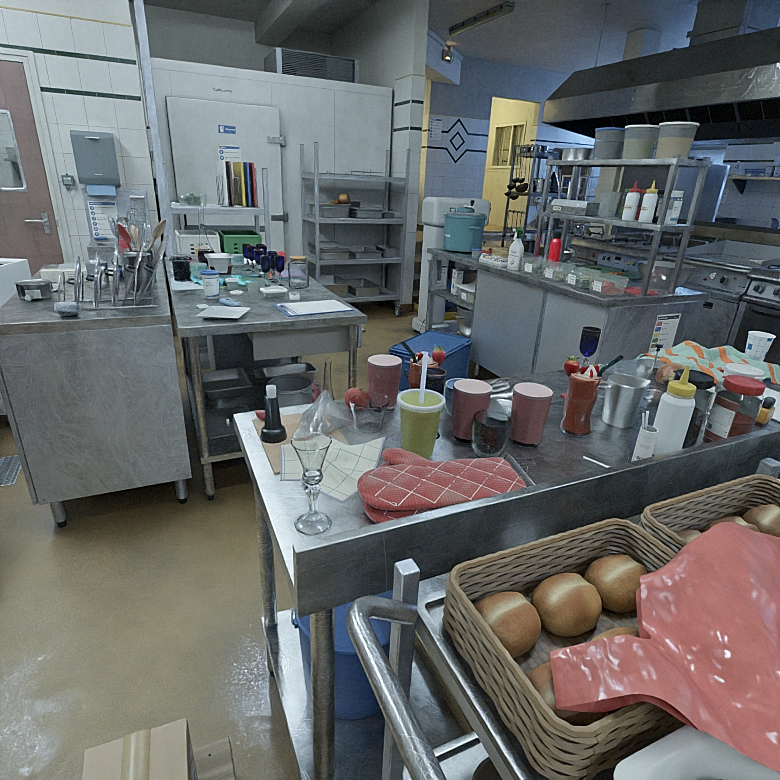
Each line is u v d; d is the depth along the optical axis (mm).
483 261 3601
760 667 483
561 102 5343
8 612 1721
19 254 3937
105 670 1540
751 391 1098
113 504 2294
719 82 3874
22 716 1402
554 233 3337
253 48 6516
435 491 882
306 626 1163
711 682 480
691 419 1150
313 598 719
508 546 858
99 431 2016
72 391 1920
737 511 851
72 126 3777
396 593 615
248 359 3341
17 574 1881
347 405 1261
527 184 7236
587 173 9454
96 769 968
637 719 454
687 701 432
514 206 9415
